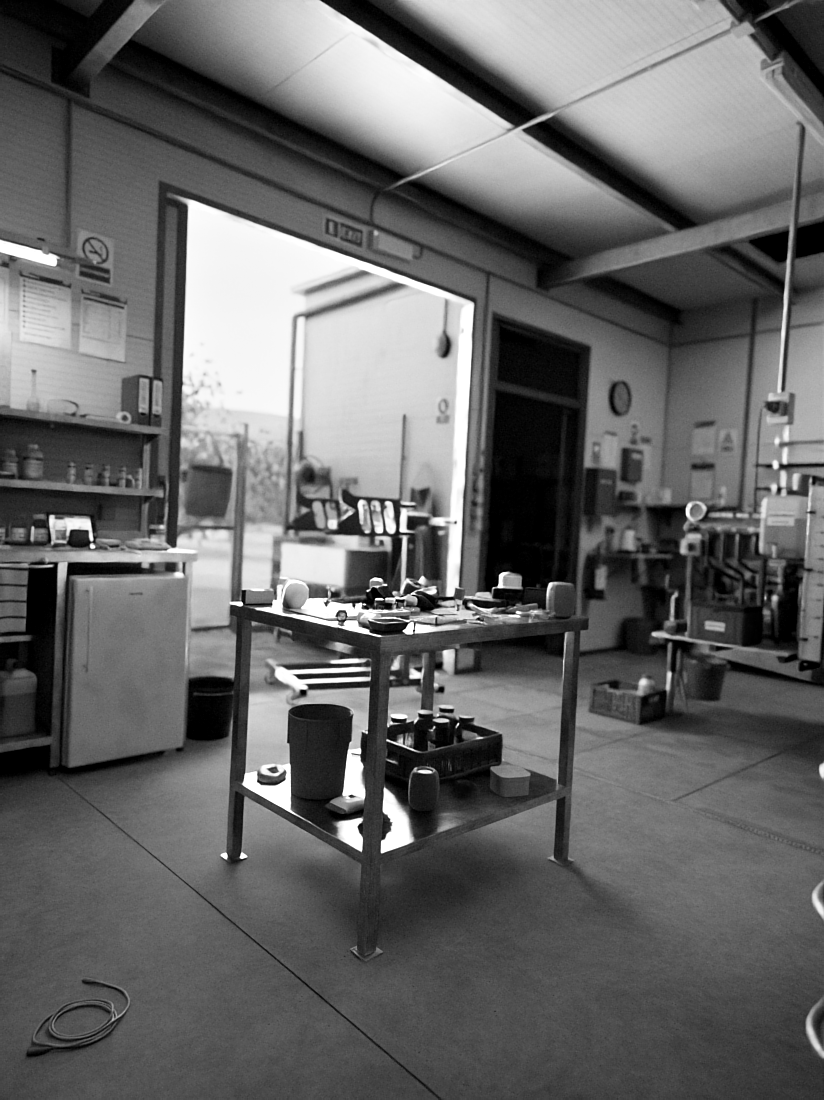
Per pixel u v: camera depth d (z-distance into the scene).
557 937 1.979
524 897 2.180
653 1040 1.606
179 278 3.861
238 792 2.318
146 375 3.427
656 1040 1.606
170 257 3.828
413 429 5.937
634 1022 1.659
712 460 6.830
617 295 6.281
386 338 6.192
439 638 1.931
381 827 1.852
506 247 5.325
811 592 3.511
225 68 3.588
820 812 3.002
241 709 2.307
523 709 4.415
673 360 7.121
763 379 6.514
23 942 1.850
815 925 2.122
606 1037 1.606
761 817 2.910
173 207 3.825
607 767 3.414
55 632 2.944
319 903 2.088
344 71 3.557
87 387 3.482
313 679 4.551
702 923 2.093
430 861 2.377
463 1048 1.548
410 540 4.775
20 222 3.257
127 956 1.808
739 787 3.243
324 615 2.093
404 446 6.013
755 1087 1.492
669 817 2.854
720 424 6.781
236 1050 1.512
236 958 1.817
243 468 6.642
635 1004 1.722
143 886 2.140
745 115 3.773
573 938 1.978
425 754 2.295
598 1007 1.703
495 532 8.705
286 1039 1.549
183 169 3.742
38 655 3.226
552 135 4.026
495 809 2.180
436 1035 1.582
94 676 2.989
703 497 6.881
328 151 4.238
